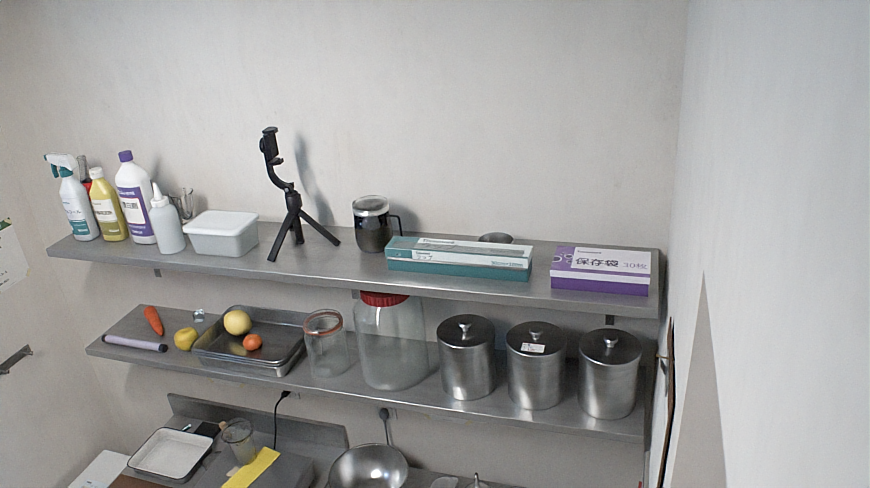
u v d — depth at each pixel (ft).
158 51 5.253
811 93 0.965
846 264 0.756
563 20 4.213
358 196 5.333
